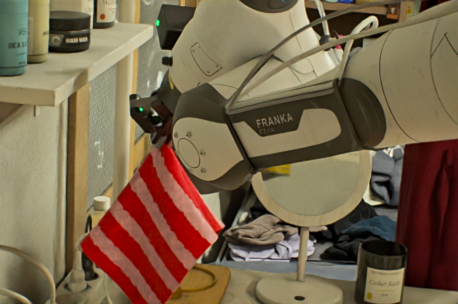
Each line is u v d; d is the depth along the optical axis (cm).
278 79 98.6
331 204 159.9
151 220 130.4
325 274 262.4
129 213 131.7
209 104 95.1
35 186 153.1
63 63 120.7
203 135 95.5
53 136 159.7
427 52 79.7
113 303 157.7
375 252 166.1
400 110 82.3
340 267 266.4
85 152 173.4
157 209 129.4
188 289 159.8
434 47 79.1
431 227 166.5
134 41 140.5
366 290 160.9
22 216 148.4
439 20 79.9
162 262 130.2
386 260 158.7
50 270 164.7
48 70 116.5
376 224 319.6
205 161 96.6
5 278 143.2
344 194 159.6
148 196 130.2
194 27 104.5
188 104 96.9
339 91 83.2
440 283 170.3
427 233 166.9
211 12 100.8
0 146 136.5
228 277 166.7
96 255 133.8
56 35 125.8
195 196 131.1
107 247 133.3
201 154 96.1
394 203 361.6
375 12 440.1
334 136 85.6
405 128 83.1
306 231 162.5
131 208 131.5
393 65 81.9
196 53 106.3
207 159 96.3
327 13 471.0
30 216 152.1
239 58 103.0
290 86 98.7
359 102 82.7
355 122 83.5
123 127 165.7
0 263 140.6
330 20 471.6
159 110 119.2
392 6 437.7
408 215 165.4
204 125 95.2
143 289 133.0
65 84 110.8
